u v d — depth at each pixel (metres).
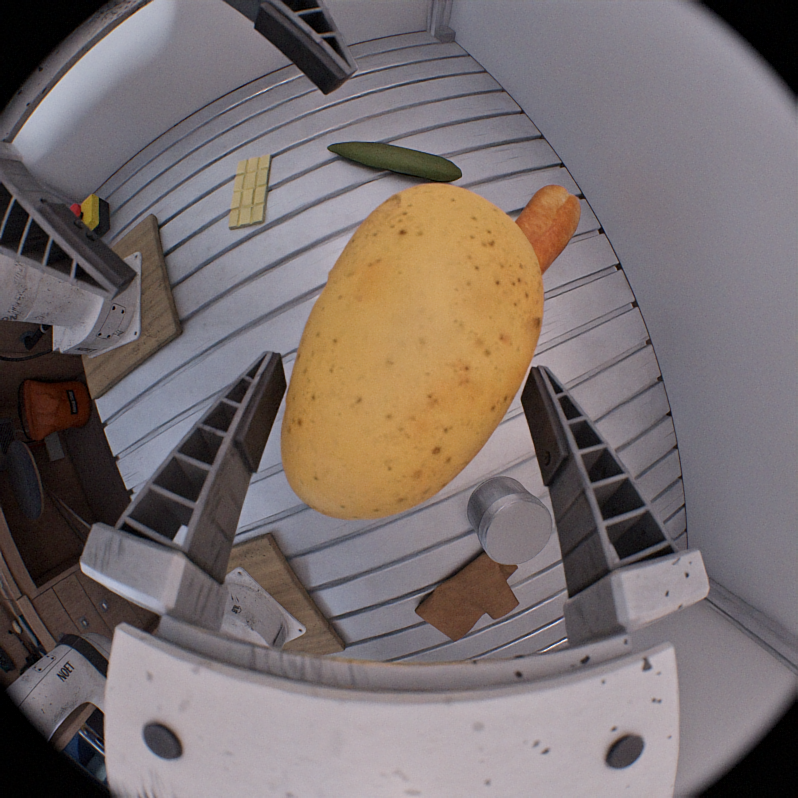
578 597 0.055
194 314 0.387
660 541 0.053
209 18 0.169
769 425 0.206
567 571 0.063
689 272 0.266
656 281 0.329
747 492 0.255
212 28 0.192
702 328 0.281
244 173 0.360
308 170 0.374
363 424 0.077
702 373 0.306
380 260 0.079
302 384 0.085
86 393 1.083
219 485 0.062
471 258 0.076
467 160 0.371
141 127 0.304
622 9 0.091
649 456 0.398
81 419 1.052
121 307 0.319
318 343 0.083
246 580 0.374
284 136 0.363
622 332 0.388
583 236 0.391
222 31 0.209
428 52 0.355
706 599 0.322
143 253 0.351
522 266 0.081
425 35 0.351
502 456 0.393
